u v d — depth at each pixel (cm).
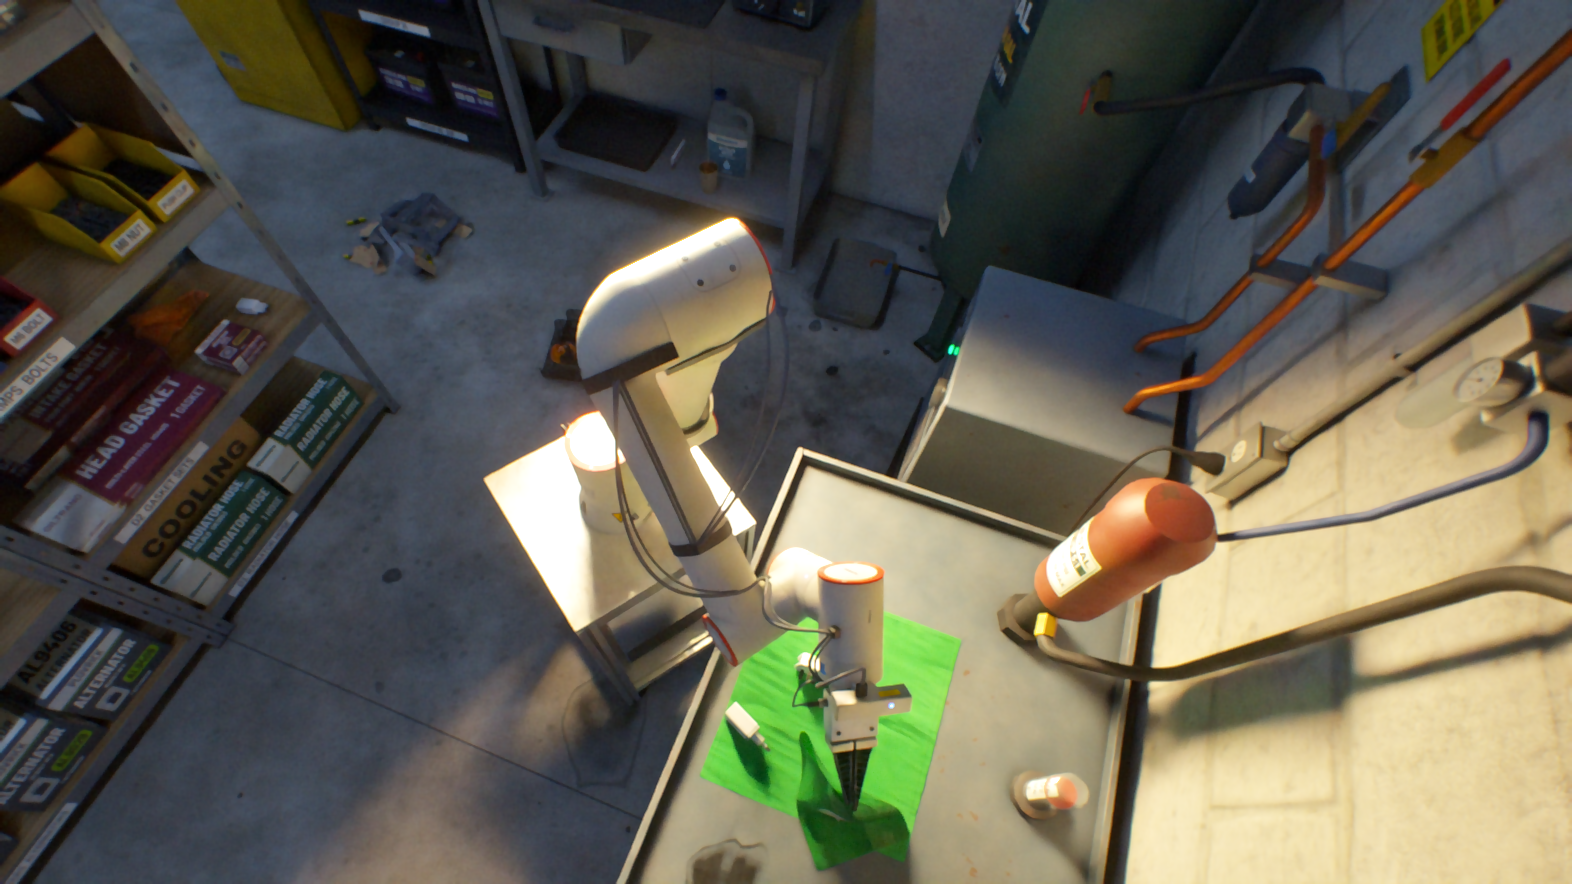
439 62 260.1
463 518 210.8
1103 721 106.0
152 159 142.8
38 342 128.1
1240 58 173.1
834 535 119.4
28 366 126.5
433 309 247.8
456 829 172.4
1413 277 83.1
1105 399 123.3
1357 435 82.7
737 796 100.5
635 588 119.0
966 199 191.3
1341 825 66.0
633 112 266.5
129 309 181.1
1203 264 148.2
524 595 200.1
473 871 168.3
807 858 97.0
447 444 222.6
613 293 67.7
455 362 237.4
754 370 237.7
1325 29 131.5
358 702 185.9
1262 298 117.7
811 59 184.3
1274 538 91.2
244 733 181.9
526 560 205.0
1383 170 96.9
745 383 235.2
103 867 167.5
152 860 168.3
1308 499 87.3
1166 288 165.4
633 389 70.1
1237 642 90.9
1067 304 133.3
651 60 257.8
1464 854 54.1
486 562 204.5
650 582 119.5
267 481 202.4
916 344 242.6
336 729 182.7
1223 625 95.6
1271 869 72.0
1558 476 57.5
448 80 265.9
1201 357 132.6
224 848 169.7
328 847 170.2
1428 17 99.8
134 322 173.5
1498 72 66.3
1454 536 64.9
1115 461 118.6
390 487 215.3
